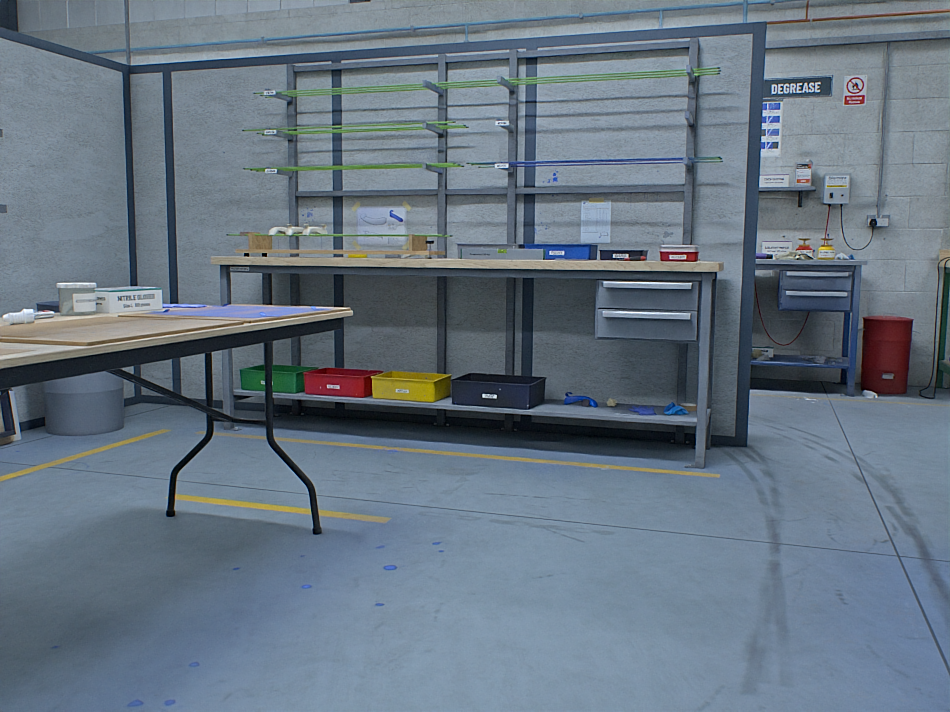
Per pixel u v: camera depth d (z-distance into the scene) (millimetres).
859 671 1985
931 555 2757
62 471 3701
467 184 4571
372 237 4767
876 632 2191
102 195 4970
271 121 4884
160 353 2035
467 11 7068
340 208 4808
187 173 5090
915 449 4260
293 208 4851
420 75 4586
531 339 4552
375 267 4225
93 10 8296
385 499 3326
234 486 3489
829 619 2267
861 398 5759
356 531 2944
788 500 3359
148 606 2312
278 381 4543
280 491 3423
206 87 4989
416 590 2437
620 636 2156
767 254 5977
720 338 4259
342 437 4421
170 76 5050
